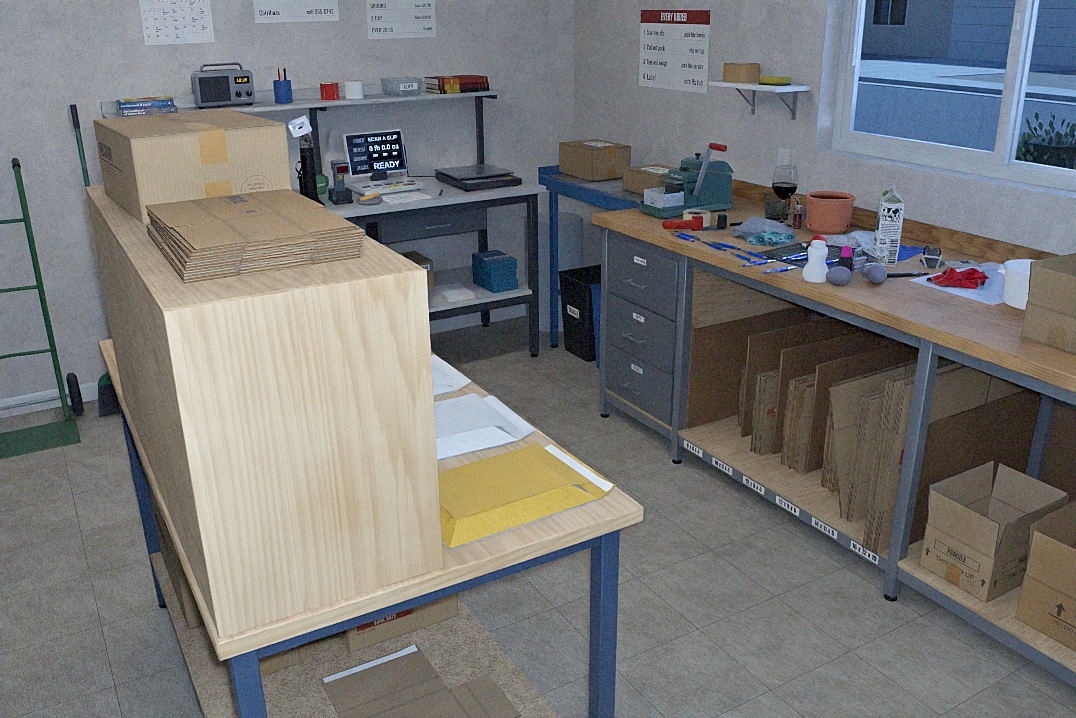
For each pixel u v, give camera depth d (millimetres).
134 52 3953
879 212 2952
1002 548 2475
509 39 4821
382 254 1398
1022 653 2416
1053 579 2344
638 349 3717
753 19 3832
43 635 2676
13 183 3871
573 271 4765
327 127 4484
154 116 1866
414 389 1367
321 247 1347
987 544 2488
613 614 1764
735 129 4057
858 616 2732
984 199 3072
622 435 3900
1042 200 2893
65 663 2560
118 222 1636
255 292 1223
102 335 4249
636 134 4691
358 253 1377
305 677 2219
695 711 2375
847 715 2349
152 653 2604
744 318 3576
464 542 1556
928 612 2742
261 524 1308
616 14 4640
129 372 1840
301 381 1273
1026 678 2459
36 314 4076
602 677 1805
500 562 1541
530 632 2687
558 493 1667
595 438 3876
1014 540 2494
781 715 2355
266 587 1344
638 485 3497
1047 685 2430
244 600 1332
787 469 3286
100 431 3983
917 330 2483
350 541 1392
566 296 4702
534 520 1624
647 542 3128
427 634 2370
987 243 3060
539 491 1657
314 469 1324
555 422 4027
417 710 2108
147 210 1610
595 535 1633
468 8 4656
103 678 2503
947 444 2749
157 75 4028
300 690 2176
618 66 4711
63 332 4158
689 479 3536
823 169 3664
